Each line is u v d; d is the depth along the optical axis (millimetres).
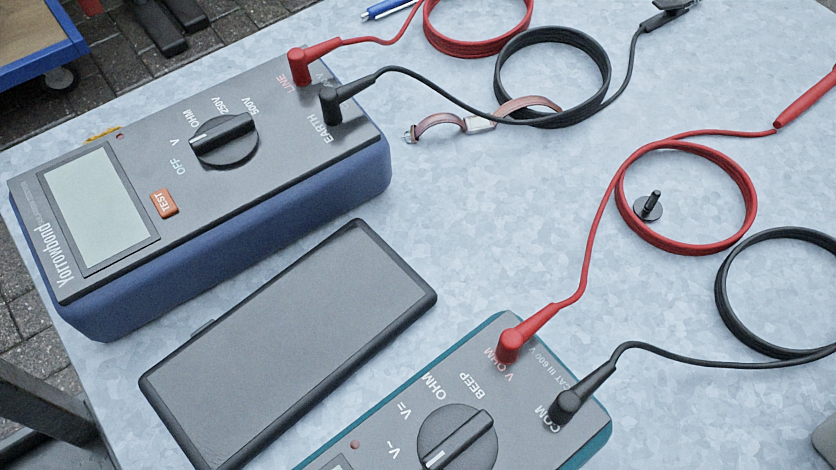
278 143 355
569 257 382
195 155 349
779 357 348
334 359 336
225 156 345
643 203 396
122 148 354
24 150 424
